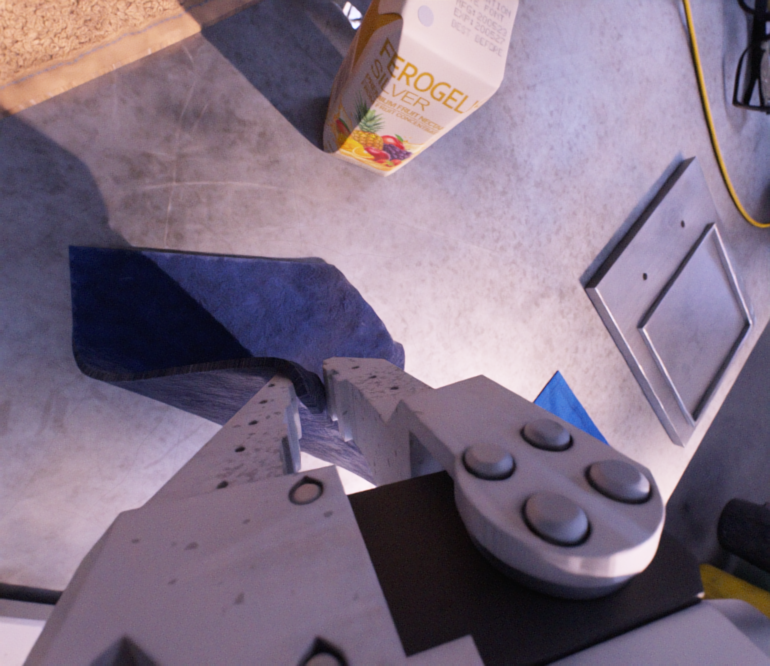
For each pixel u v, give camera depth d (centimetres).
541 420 5.0
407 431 6.0
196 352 17.8
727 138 37.6
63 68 14.9
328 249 20.5
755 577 215.0
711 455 201.2
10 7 14.1
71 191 15.6
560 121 27.4
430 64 11.9
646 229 31.2
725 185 38.1
